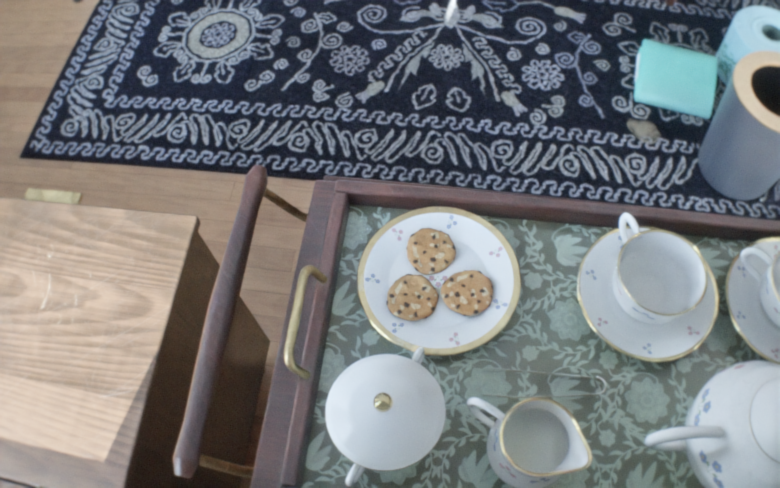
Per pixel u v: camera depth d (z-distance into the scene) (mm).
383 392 526
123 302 821
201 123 1709
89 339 799
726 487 503
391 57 1780
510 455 556
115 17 1933
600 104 1676
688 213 675
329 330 665
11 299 831
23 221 888
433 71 1750
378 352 656
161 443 831
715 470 508
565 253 691
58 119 1751
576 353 641
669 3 1838
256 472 607
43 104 1789
